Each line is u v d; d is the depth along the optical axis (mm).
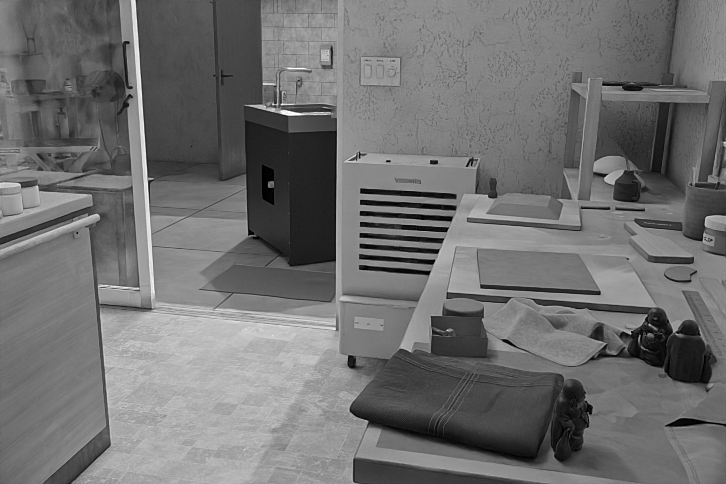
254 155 4668
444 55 2917
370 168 2755
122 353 3055
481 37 2869
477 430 750
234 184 6874
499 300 1183
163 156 8165
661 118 2601
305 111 4923
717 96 1912
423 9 2890
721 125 1989
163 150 8146
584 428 735
